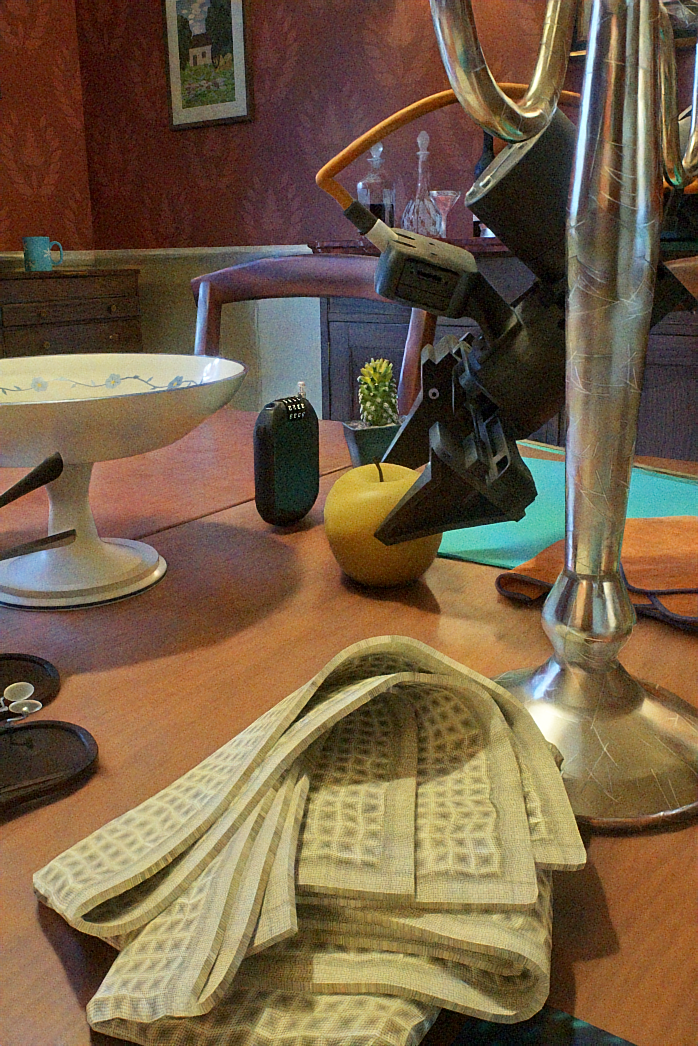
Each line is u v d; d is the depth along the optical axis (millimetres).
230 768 285
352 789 269
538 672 346
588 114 281
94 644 452
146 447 476
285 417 614
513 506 442
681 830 299
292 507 638
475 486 436
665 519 564
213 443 938
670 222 409
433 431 446
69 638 460
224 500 718
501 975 228
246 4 2944
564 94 427
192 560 576
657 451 2009
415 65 2687
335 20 2800
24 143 3331
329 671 295
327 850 244
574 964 243
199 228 3326
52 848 294
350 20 2771
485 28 2538
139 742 360
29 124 3335
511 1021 217
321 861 240
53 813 313
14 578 518
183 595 517
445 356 525
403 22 2674
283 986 221
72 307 3068
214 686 406
